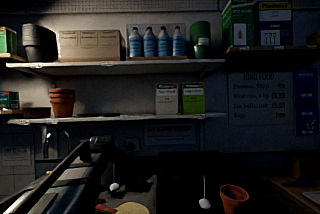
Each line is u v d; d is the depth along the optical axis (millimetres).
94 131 987
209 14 993
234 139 1007
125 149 992
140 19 984
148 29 827
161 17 987
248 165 1011
